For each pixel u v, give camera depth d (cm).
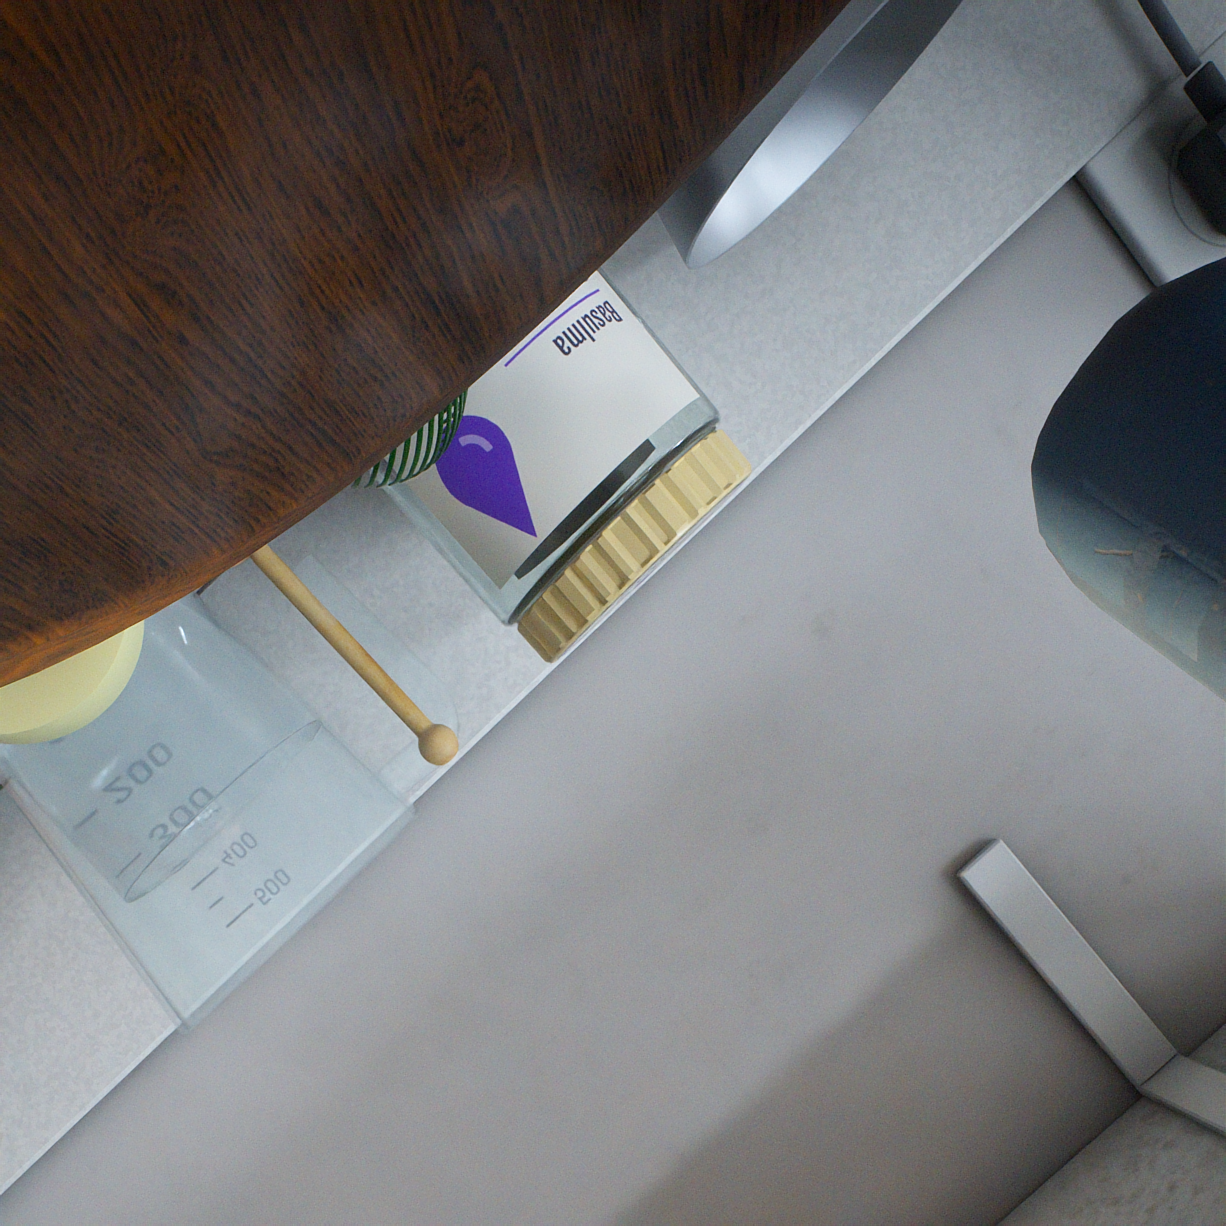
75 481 16.8
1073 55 45.7
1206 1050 52.8
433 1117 52.0
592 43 19.8
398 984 51.0
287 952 50.4
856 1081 53.0
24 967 48.6
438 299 20.7
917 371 48.3
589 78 20.1
